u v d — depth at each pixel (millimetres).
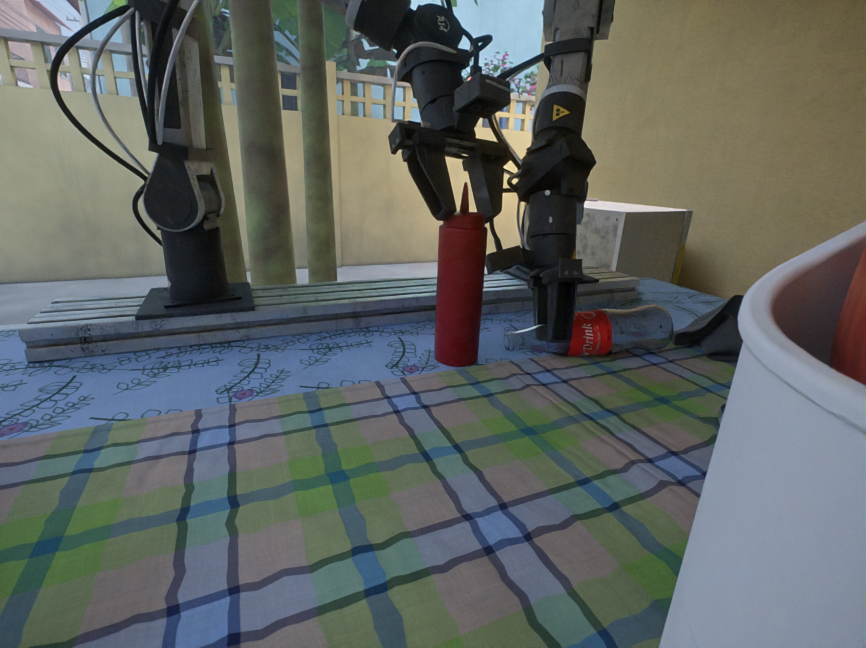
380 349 564
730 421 69
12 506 290
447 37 497
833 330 87
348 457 353
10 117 3138
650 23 2437
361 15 488
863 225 84
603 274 854
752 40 1990
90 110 3305
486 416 421
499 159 516
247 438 371
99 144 473
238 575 249
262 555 262
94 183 3450
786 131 1907
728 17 2072
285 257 1755
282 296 626
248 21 1507
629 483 338
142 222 595
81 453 344
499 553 271
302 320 602
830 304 84
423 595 242
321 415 410
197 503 299
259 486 318
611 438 391
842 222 1764
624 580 257
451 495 317
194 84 508
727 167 2143
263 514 293
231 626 222
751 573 59
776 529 55
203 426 385
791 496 53
